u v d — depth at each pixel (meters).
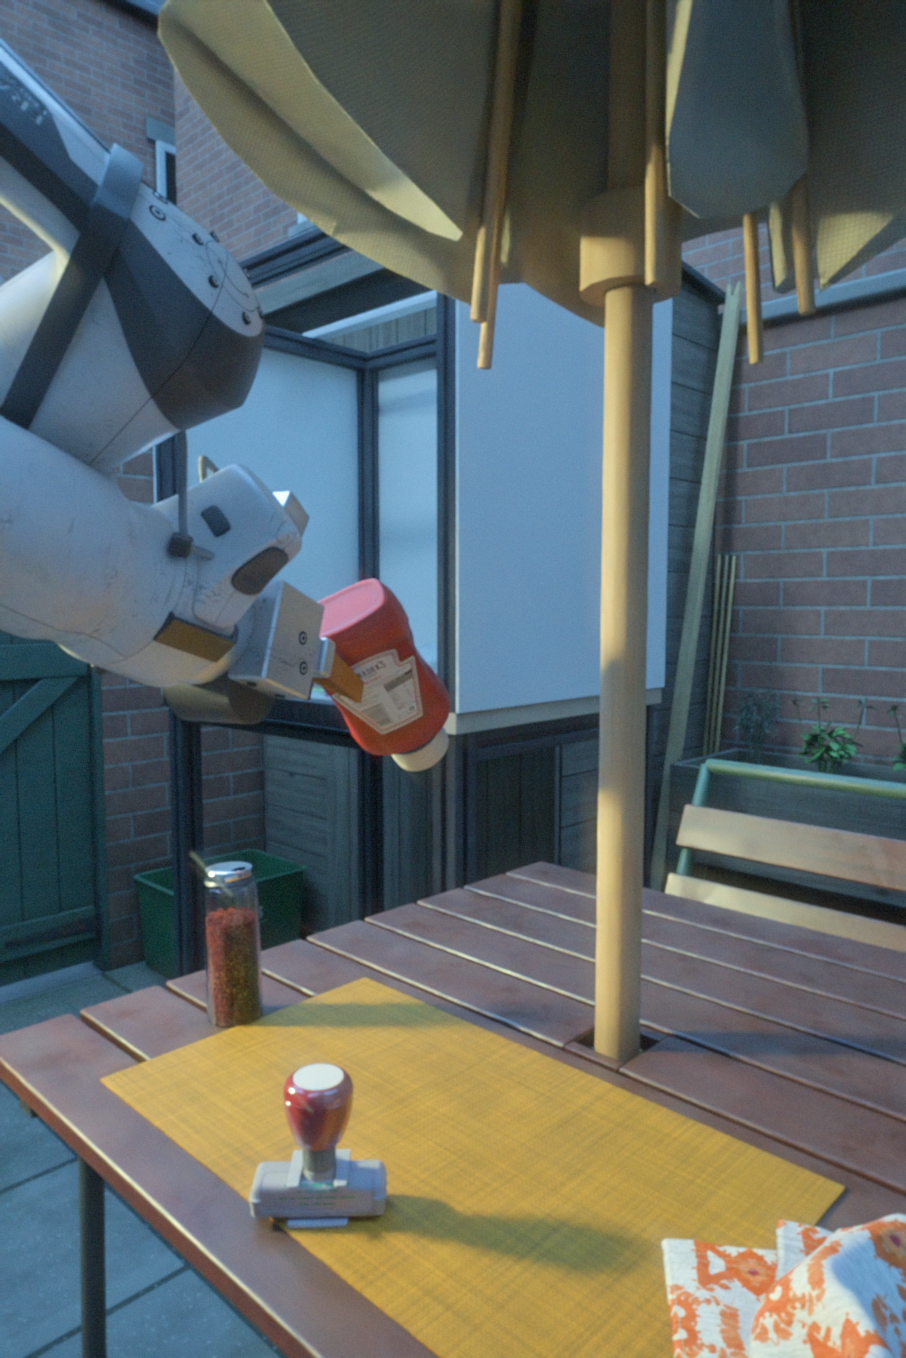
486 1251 0.471
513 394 1.398
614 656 0.664
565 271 0.737
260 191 6.262
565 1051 0.695
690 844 1.151
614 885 0.678
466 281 0.730
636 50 0.625
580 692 1.575
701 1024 0.729
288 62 0.644
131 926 2.678
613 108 0.637
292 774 2.848
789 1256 0.447
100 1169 0.559
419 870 2.438
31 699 2.439
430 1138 0.571
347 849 2.650
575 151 0.719
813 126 0.578
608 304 0.652
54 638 0.432
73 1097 0.622
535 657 1.477
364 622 0.630
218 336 0.410
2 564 0.377
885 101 0.545
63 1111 0.605
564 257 0.733
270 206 6.193
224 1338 1.314
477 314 0.601
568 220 0.728
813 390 2.339
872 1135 0.577
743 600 2.507
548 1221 0.494
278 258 1.587
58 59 6.811
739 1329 0.414
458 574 1.332
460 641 1.343
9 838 2.437
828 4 0.567
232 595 0.479
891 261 3.481
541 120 0.703
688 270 2.309
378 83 0.542
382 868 2.361
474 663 1.368
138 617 0.444
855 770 2.293
